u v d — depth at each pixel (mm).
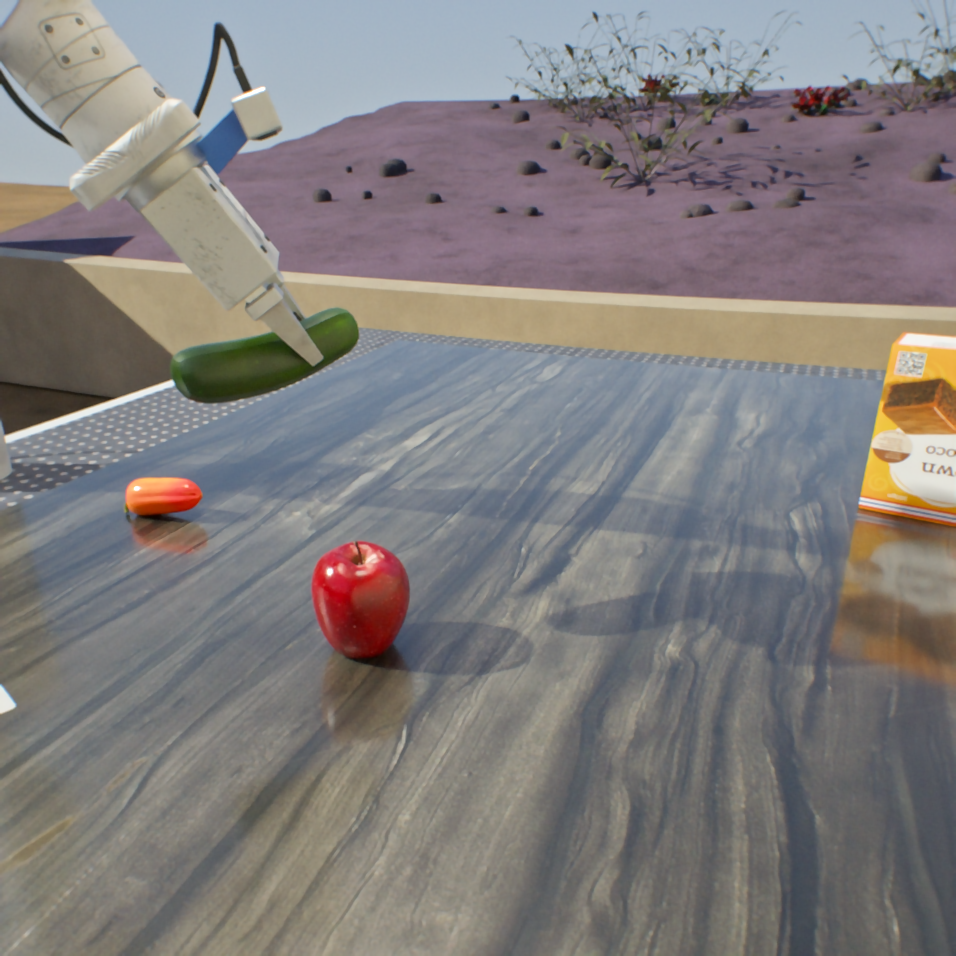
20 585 774
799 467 1037
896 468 889
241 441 1135
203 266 580
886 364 2715
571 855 481
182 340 3762
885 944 435
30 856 488
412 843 489
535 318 3096
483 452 1093
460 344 1679
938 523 885
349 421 1216
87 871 477
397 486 987
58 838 500
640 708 602
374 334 1765
